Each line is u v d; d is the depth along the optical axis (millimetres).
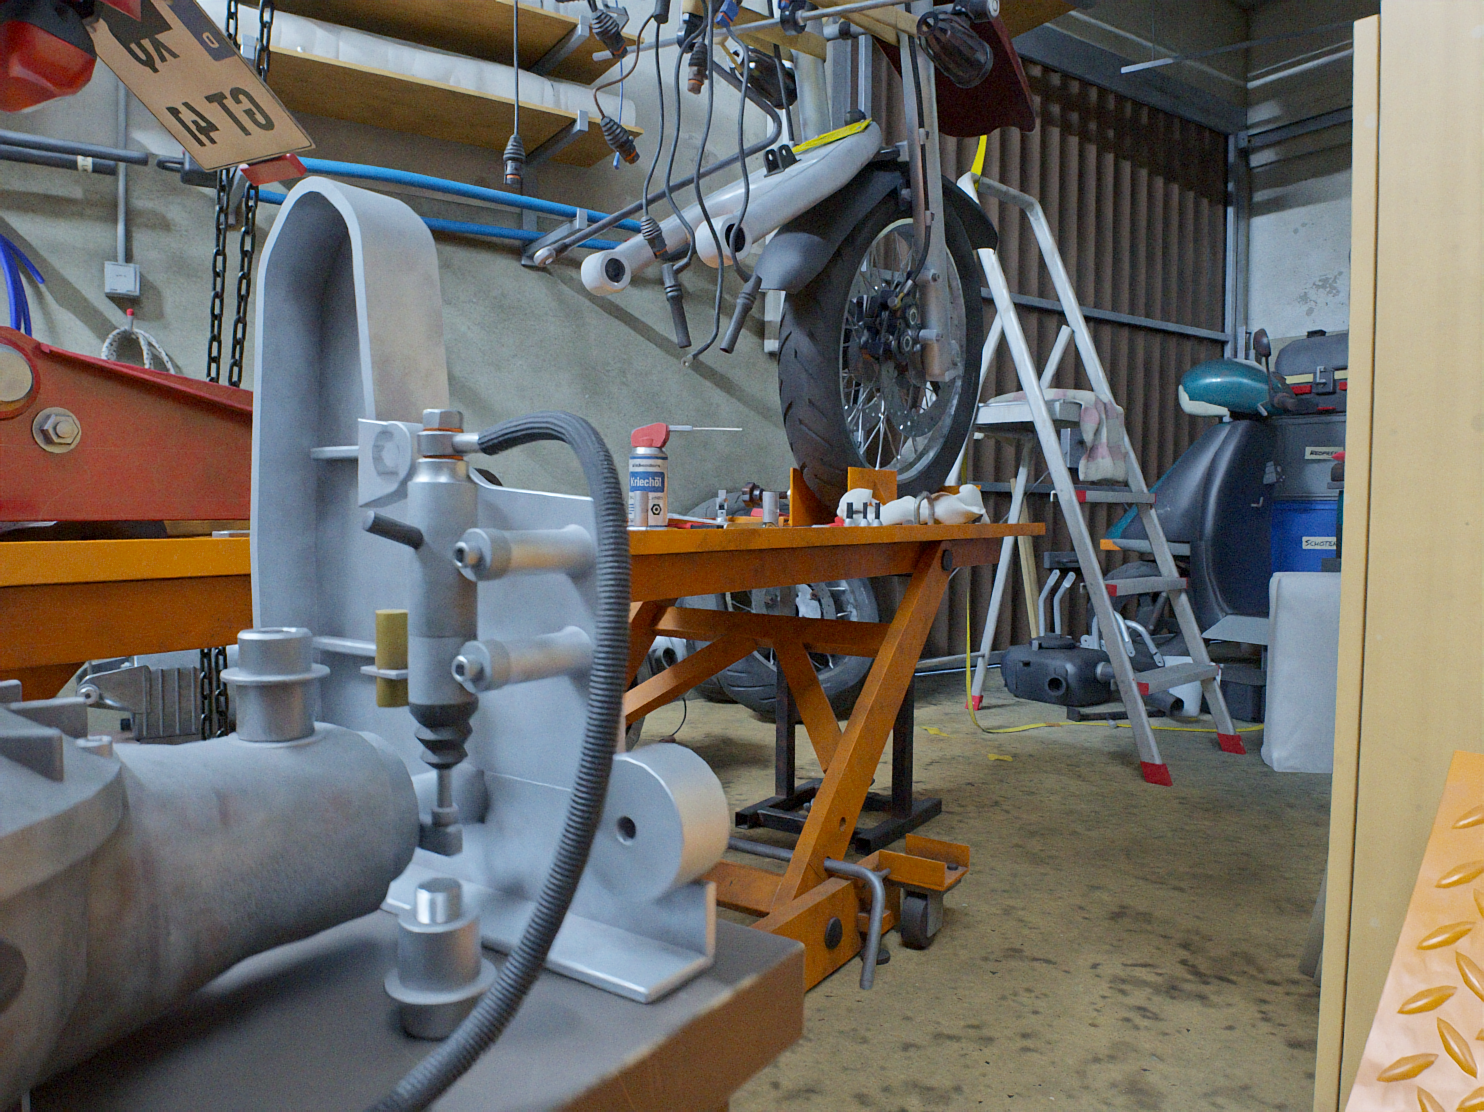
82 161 2129
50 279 2207
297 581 494
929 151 1708
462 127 2559
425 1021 323
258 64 1125
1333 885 857
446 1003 318
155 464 711
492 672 361
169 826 296
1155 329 4343
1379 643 825
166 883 292
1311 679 2319
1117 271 4192
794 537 1168
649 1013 345
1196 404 3311
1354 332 837
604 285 1570
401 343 440
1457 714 781
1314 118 4342
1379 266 818
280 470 483
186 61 961
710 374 3143
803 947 403
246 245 2421
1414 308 799
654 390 3040
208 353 1196
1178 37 4348
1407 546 807
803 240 1625
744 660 2726
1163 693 2862
